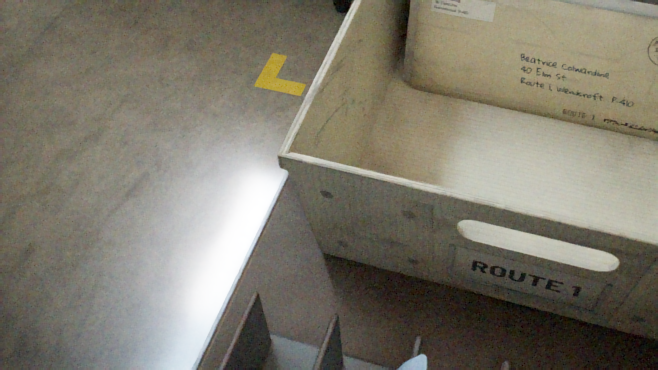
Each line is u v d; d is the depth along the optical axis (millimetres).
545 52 521
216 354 422
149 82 1669
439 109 556
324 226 434
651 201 494
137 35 1789
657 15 492
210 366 417
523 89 541
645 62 504
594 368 416
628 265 365
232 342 358
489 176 510
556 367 416
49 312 1258
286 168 385
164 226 1386
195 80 1674
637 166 516
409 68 568
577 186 503
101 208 1416
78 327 1238
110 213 1407
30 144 1534
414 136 537
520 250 389
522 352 423
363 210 402
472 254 406
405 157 522
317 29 1804
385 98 565
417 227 399
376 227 414
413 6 540
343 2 1822
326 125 436
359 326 434
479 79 547
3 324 1243
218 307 1265
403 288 452
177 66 1708
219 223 1391
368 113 525
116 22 1825
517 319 437
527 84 538
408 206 382
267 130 1562
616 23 498
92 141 1540
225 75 1686
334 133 454
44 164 1495
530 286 417
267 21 1827
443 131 540
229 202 1426
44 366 1190
